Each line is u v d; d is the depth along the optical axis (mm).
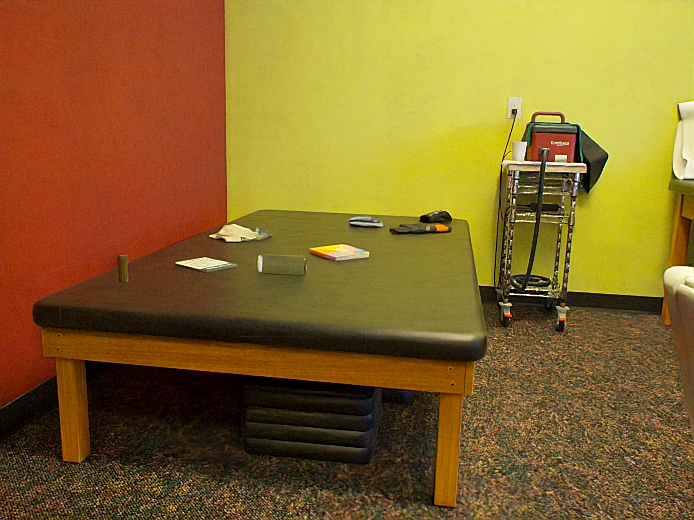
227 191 3743
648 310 3476
